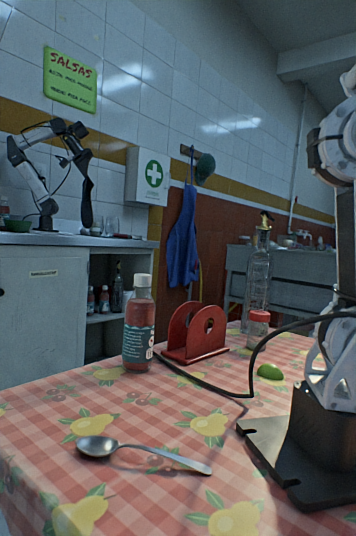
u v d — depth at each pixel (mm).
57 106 1779
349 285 342
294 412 374
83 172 1606
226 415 427
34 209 1761
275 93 3695
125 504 276
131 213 2291
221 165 3058
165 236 2596
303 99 4316
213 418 418
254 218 3705
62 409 409
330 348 332
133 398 450
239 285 2529
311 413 348
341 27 3102
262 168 3688
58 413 399
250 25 3120
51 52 1712
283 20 3075
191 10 2479
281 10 2945
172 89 2430
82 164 1600
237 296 2539
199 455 345
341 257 358
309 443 349
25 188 1709
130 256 2052
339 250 362
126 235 1908
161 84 2339
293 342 768
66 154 1858
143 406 432
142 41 2157
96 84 1939
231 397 477
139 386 486
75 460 322
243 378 546
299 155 4472
